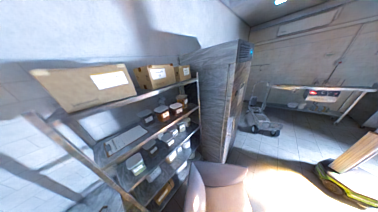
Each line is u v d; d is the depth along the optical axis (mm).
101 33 632
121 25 697
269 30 2742
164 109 864
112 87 511
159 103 1034
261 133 2301
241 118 2991
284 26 2413
